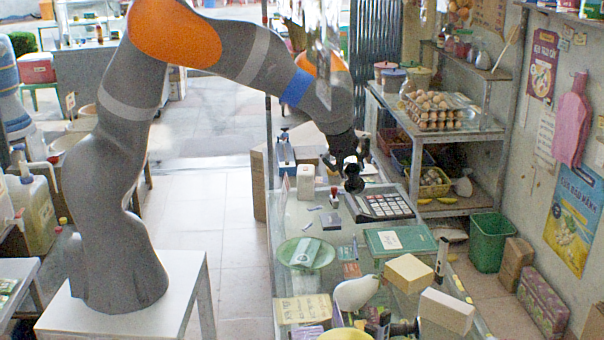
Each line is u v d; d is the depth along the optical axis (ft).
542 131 7.996
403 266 4.390
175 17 3.041
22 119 16.662
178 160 14.725
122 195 3.923
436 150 11.773
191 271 4.719
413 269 4.343
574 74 7.007
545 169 7.964
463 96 10.233
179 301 4.320
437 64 12.281
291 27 16.679
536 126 8.188
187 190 12.944
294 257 4.728
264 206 11.145
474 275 9.293
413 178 9.315
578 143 6.829
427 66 13.047
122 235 4.009
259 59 3.417
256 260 10.039
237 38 3.316
